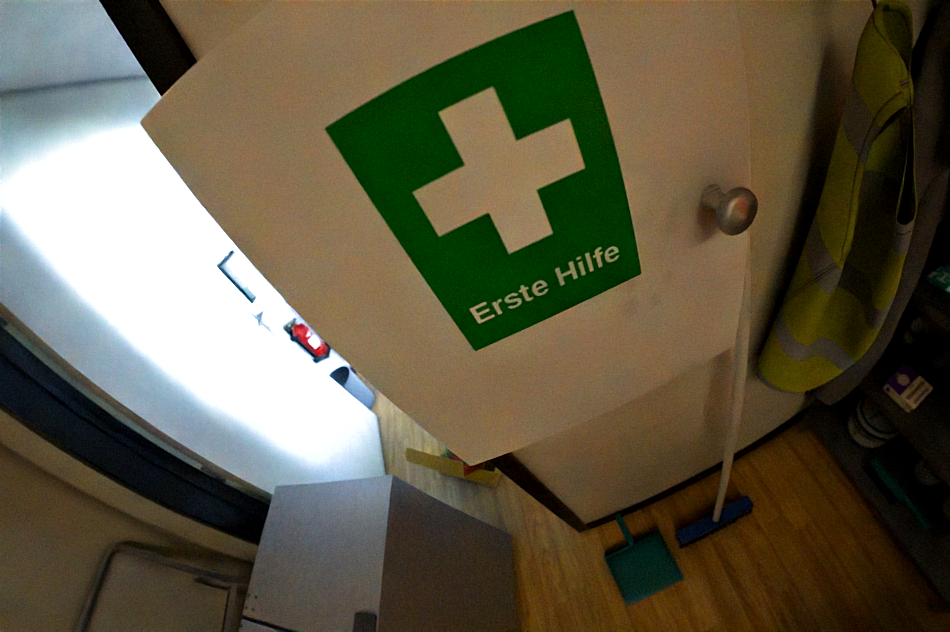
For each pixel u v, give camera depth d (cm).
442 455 158.1
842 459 79.2
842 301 41.3
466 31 12.6
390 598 55.5
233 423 96.5
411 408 26.6
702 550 91.2
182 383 84.0
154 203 104.7
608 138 16.5
